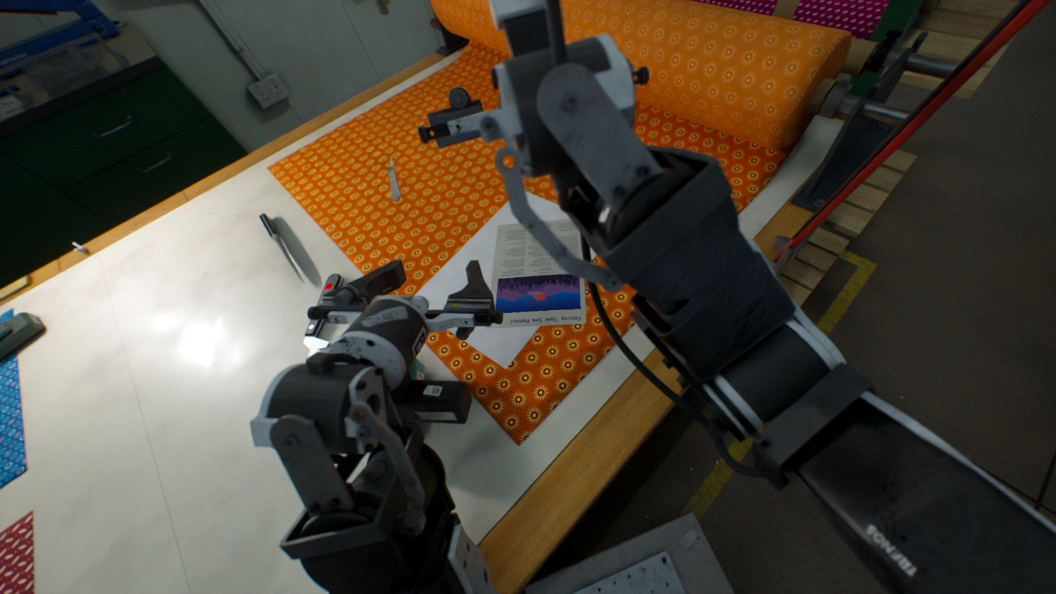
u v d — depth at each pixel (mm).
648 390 471
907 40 746
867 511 172
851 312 1434
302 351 573
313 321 586
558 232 636
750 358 242
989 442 1147
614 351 506
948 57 703
